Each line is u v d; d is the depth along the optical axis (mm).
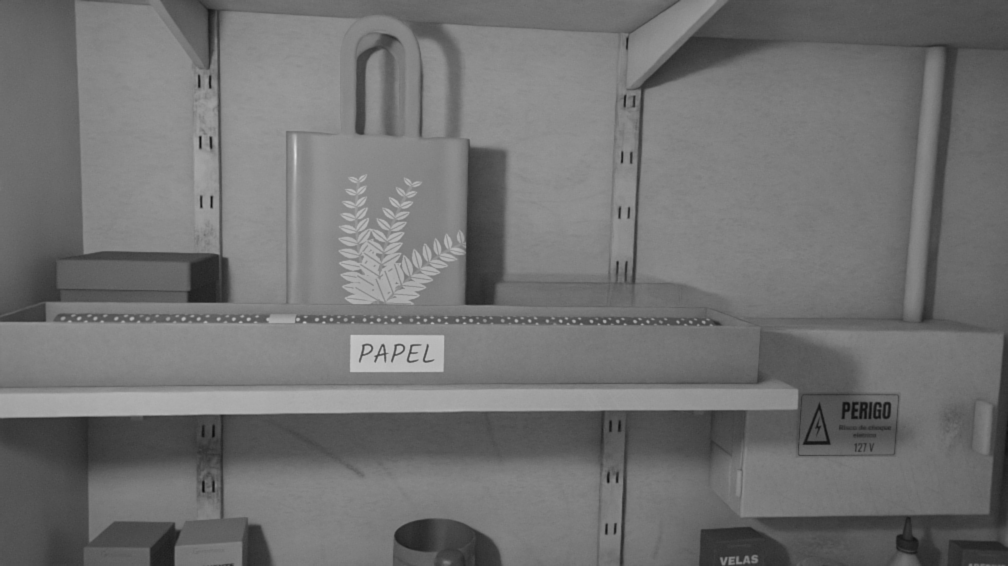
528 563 983
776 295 988
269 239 903
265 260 905
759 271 982
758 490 908
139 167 877
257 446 926
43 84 776
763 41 952
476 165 924
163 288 757
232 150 887
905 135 987
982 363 926
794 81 962
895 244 1001
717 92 951
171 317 688
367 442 942
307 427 931
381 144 783
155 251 888
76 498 873
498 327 658
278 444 929
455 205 801
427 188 795
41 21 772
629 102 926
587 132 936
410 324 649
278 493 935
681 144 952
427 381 656
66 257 767
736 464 921
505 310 772
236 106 883
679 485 998
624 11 808
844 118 975
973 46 957
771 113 962
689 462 997
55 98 803
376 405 634
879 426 918
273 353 637
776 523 1020
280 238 904
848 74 969
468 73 911
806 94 965
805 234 984
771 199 974
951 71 985
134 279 754
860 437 916
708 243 970
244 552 842
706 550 948
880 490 927
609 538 980
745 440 900
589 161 940
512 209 934
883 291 1005
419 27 899
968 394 928
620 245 942
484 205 930
